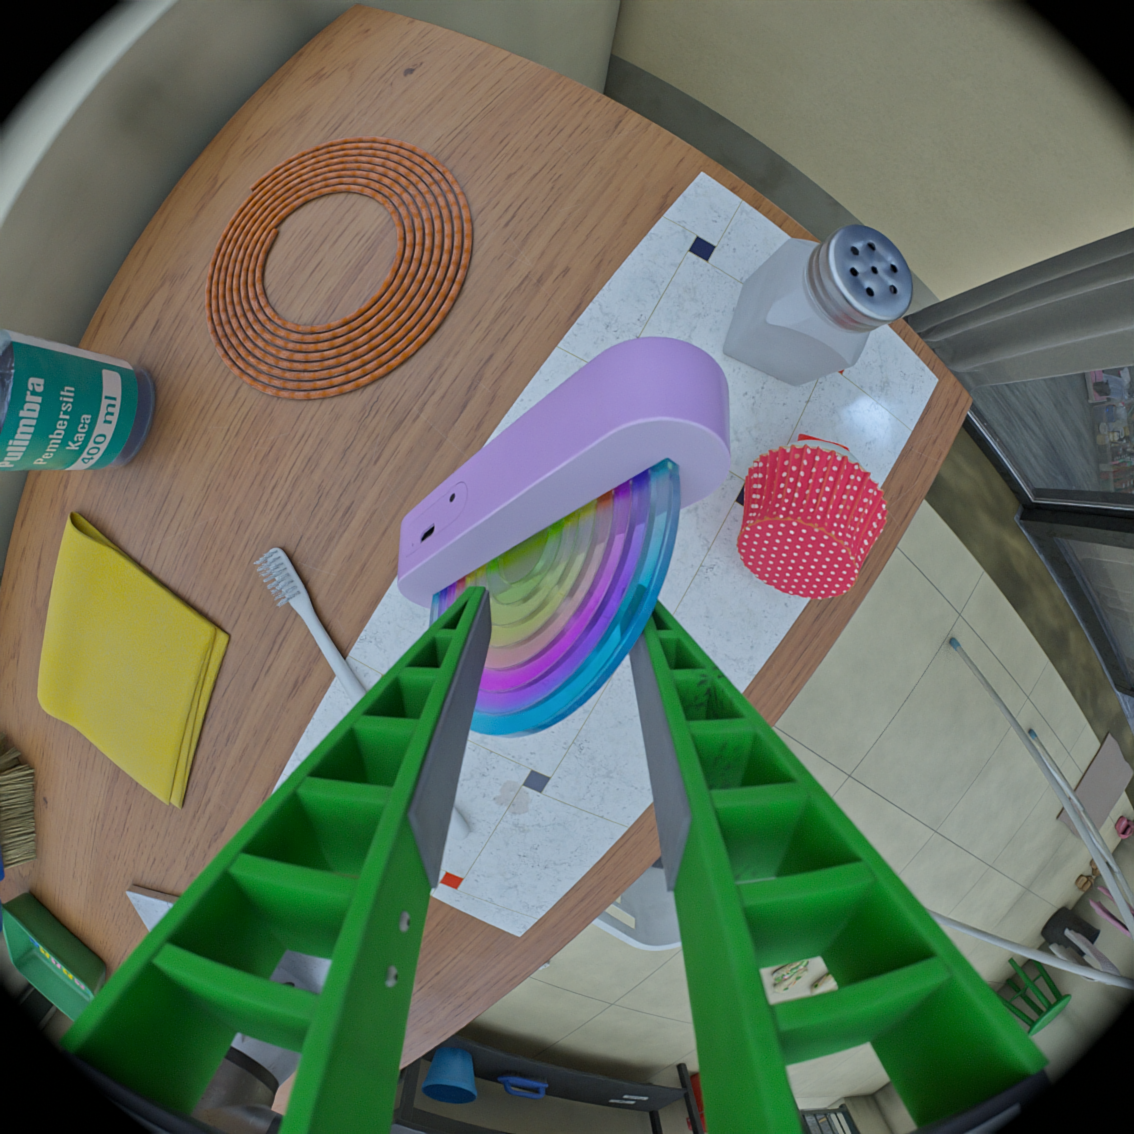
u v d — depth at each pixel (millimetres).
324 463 240
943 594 1077
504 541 141
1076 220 319
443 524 149
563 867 276
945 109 336
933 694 1112
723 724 76
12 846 229
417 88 213
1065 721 1184
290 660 252
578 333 239
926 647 1092
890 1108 1340
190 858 265
